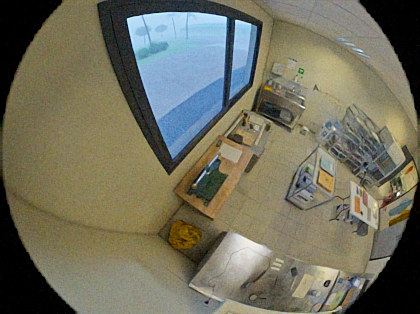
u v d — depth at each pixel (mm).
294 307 359
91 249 342
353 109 1688
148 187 1013
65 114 260
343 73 1400
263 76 2930
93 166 479
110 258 416
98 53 265
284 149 2707
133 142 688
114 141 559
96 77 321
